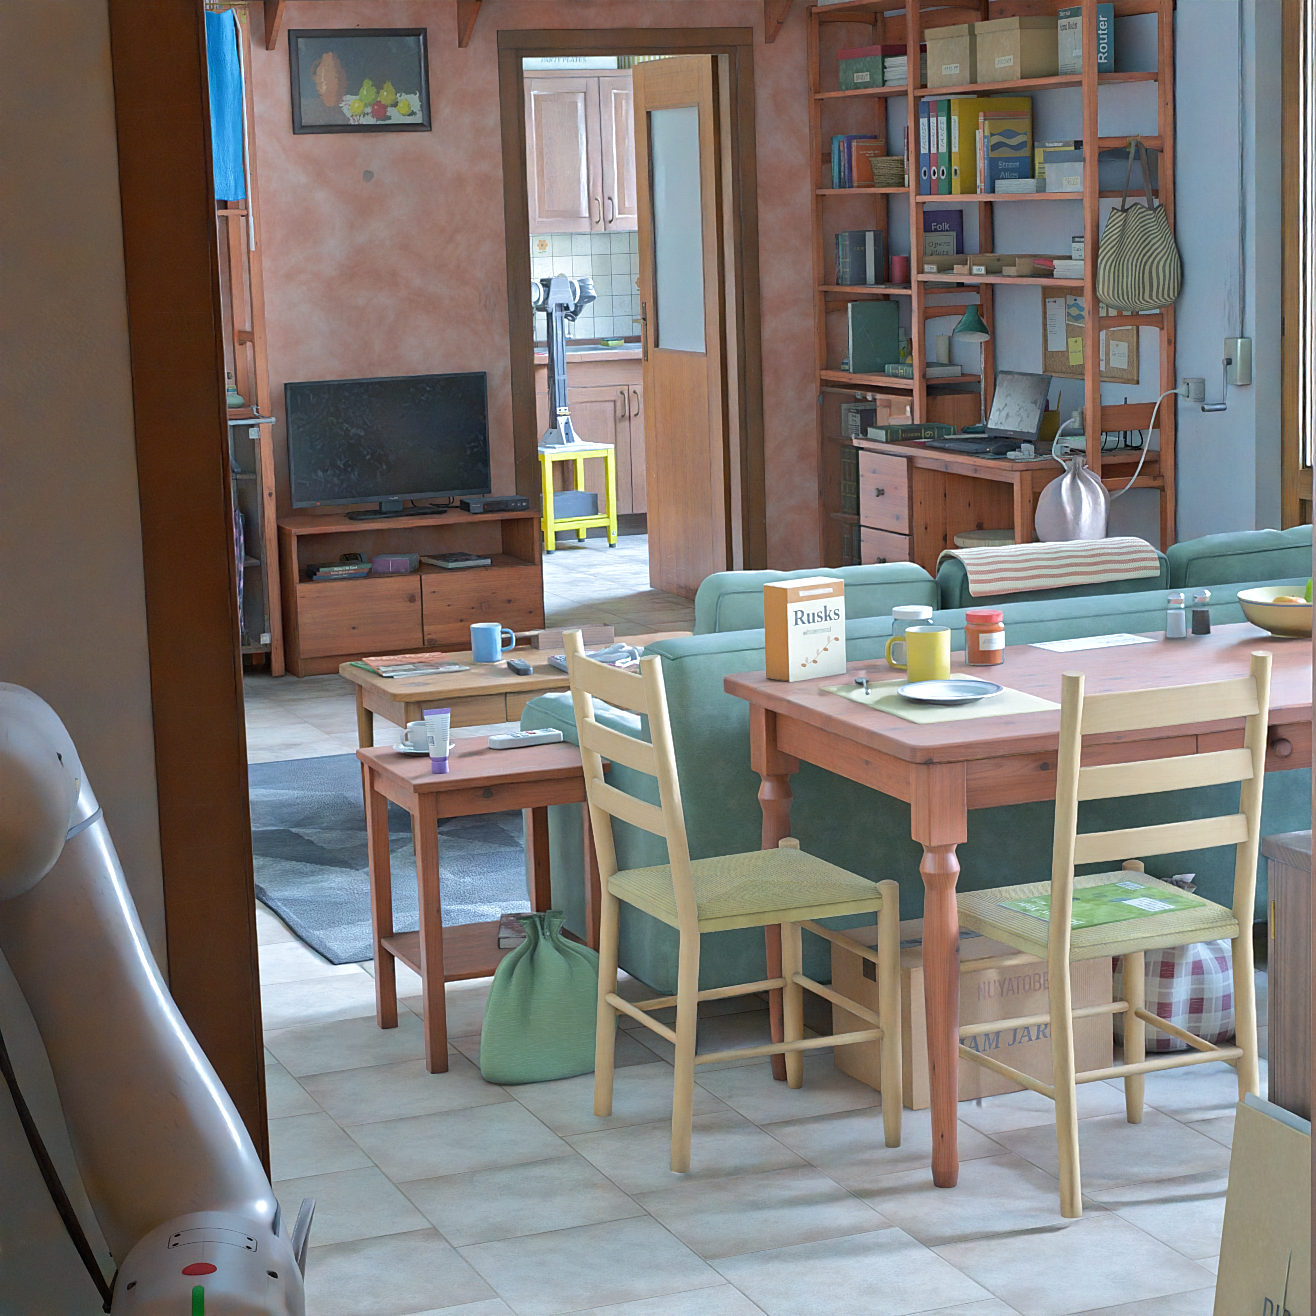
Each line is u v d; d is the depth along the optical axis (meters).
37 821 1.844
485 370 10.530
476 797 5.408
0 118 2.175
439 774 5.414
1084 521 8.817
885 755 4.797
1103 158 9.056
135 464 2.248
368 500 10.173
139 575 2.261
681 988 4.767
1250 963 4.631
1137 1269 4.360
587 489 13.628
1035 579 5.767
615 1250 4.511
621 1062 5.480
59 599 2.241
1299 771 5.851
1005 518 9.927
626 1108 5.206
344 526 9.959
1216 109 8.827
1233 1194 3.383
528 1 10.401
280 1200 4.786
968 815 5.581
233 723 2.298
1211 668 5.163
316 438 10.067
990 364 10.253
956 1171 4.738
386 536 10.478
